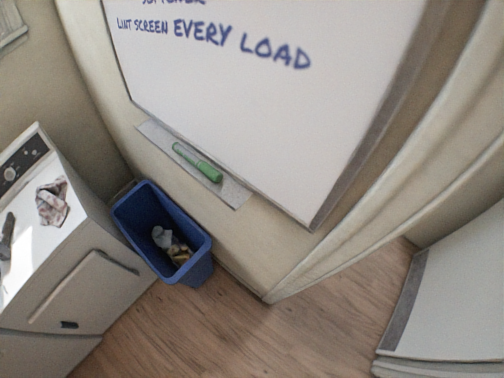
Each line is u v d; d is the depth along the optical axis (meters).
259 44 0.172
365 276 1.437
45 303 0.531
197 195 0.669
